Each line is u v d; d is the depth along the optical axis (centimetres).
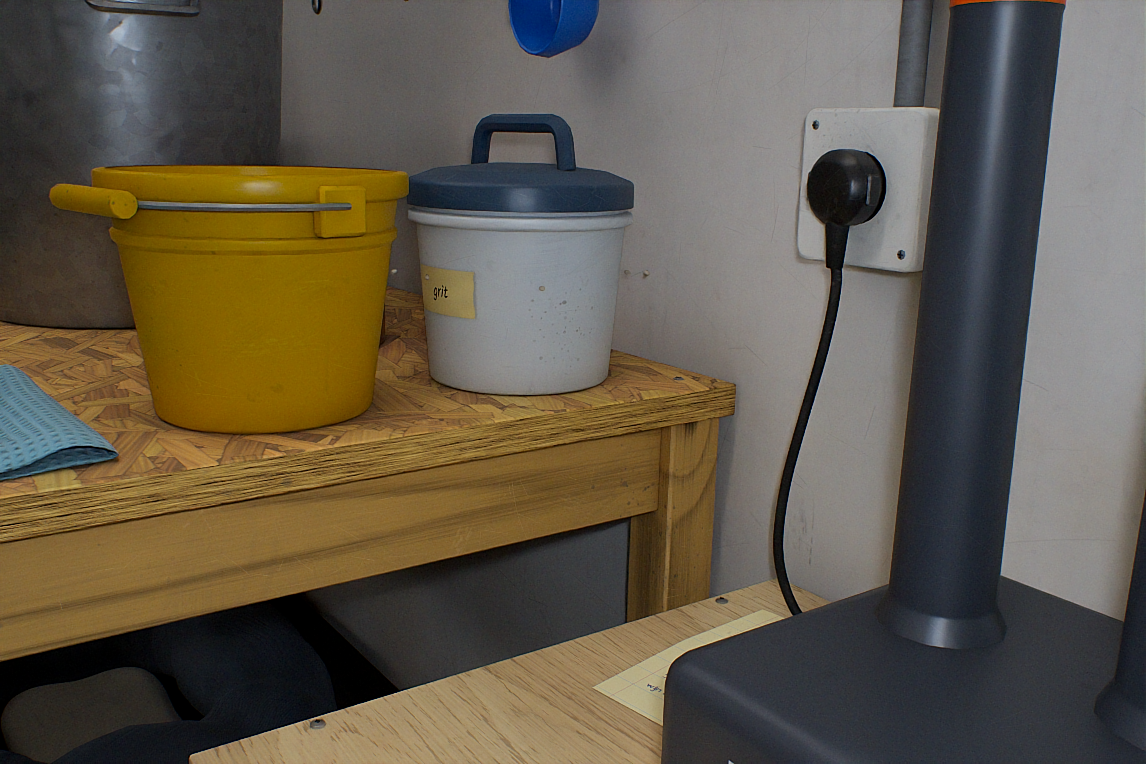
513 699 55.3
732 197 72.9
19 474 50.8
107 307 87.5
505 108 94.9
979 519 40.6
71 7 80.9
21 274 87.4
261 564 58.5
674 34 75.8
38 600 52.1
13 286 88.2
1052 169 54.0
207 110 87.4
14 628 51.7
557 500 69.5
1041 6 36.5
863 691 37.8
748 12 69.7
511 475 67.0
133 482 51.5
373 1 113.6
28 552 51.4
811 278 67.9
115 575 54.0
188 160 87.3
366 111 118.0
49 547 51.9
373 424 61.5
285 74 136.1
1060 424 55.2
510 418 63.6
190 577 56.3
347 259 58.0
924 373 40.6
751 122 70.6
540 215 65.3
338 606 142.3
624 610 88.8
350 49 119.6
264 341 56.8
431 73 105.1
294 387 58.4
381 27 112.8
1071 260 53.7
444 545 65.1
